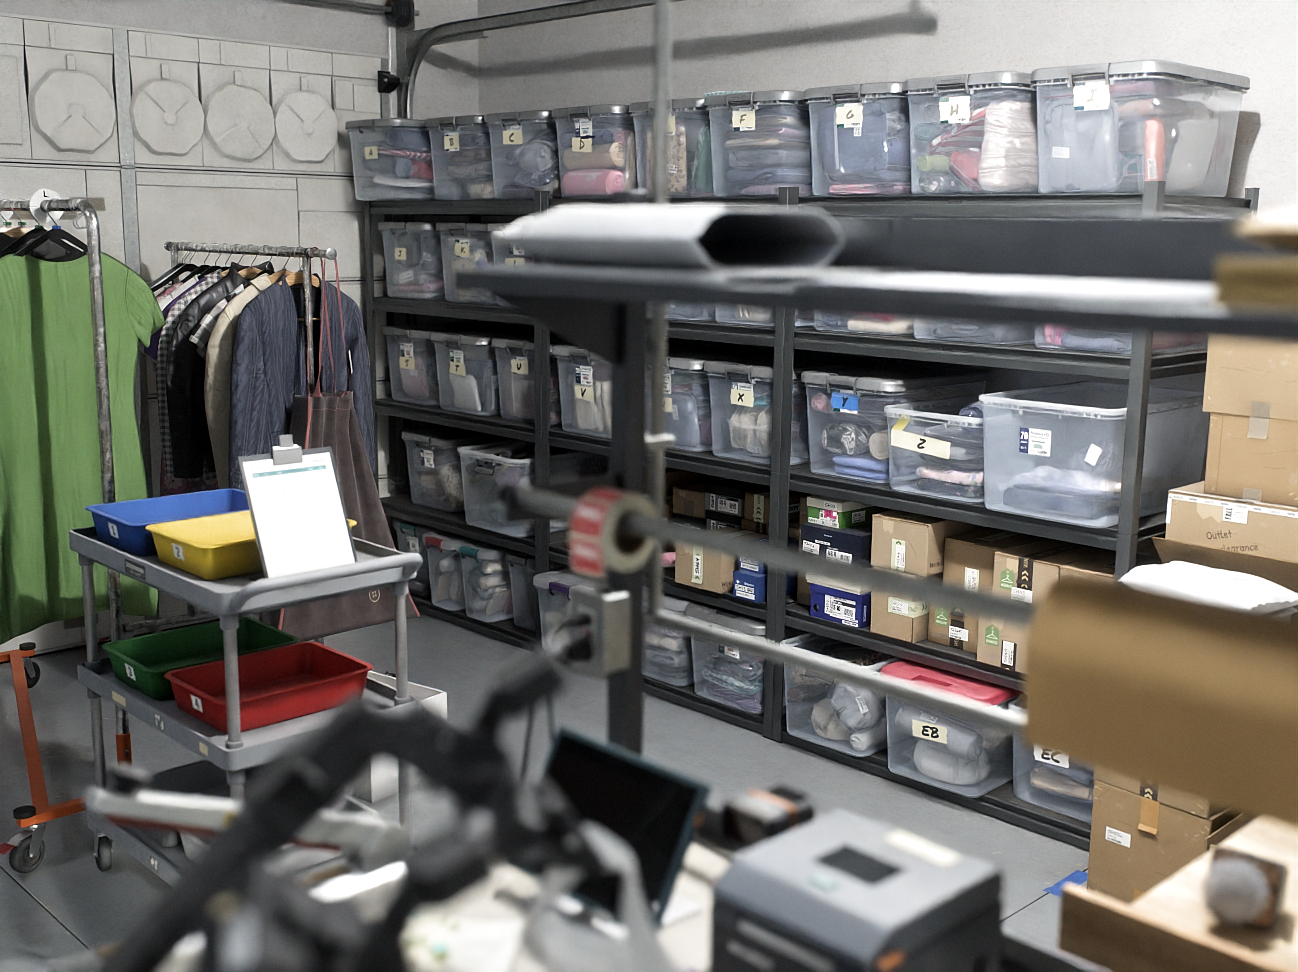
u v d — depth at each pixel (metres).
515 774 0.849
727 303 1.321
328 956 0.760
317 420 4.308
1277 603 3.237
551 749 1.706
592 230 1.485
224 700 3.349
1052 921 3.457
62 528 3.823
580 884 1.598
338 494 3.194
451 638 5.766
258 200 5.817
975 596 1.252
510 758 0.989
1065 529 3.788
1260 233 0.991
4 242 3.837
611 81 5.912
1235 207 3.815
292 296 4.376
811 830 1.468
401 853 0.821
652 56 5.719
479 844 0.809
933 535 4.143
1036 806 3.998
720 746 4.599
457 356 5.750
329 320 4.532
